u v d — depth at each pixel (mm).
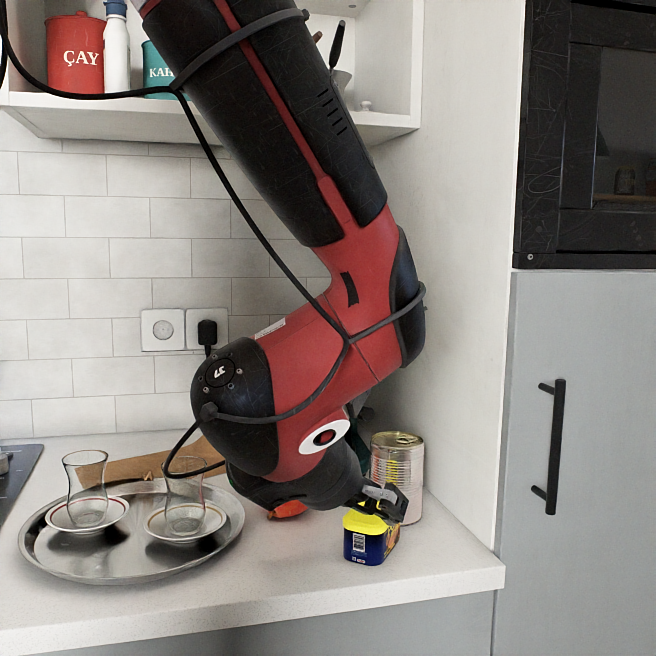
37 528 791
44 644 612
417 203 972
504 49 713
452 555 760
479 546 782
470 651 765
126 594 667
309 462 525
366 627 722
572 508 771
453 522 847
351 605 692
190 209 1173
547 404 738
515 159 702
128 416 1202
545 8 663
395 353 473
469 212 807
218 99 387
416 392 995
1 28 382
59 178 1108
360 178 419
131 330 1179
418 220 970
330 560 745
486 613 762
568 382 741
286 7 380
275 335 475
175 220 1169
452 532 819
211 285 1204
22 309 1125
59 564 716
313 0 1101
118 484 915
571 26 680
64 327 1148
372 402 1211
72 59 877
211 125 413
